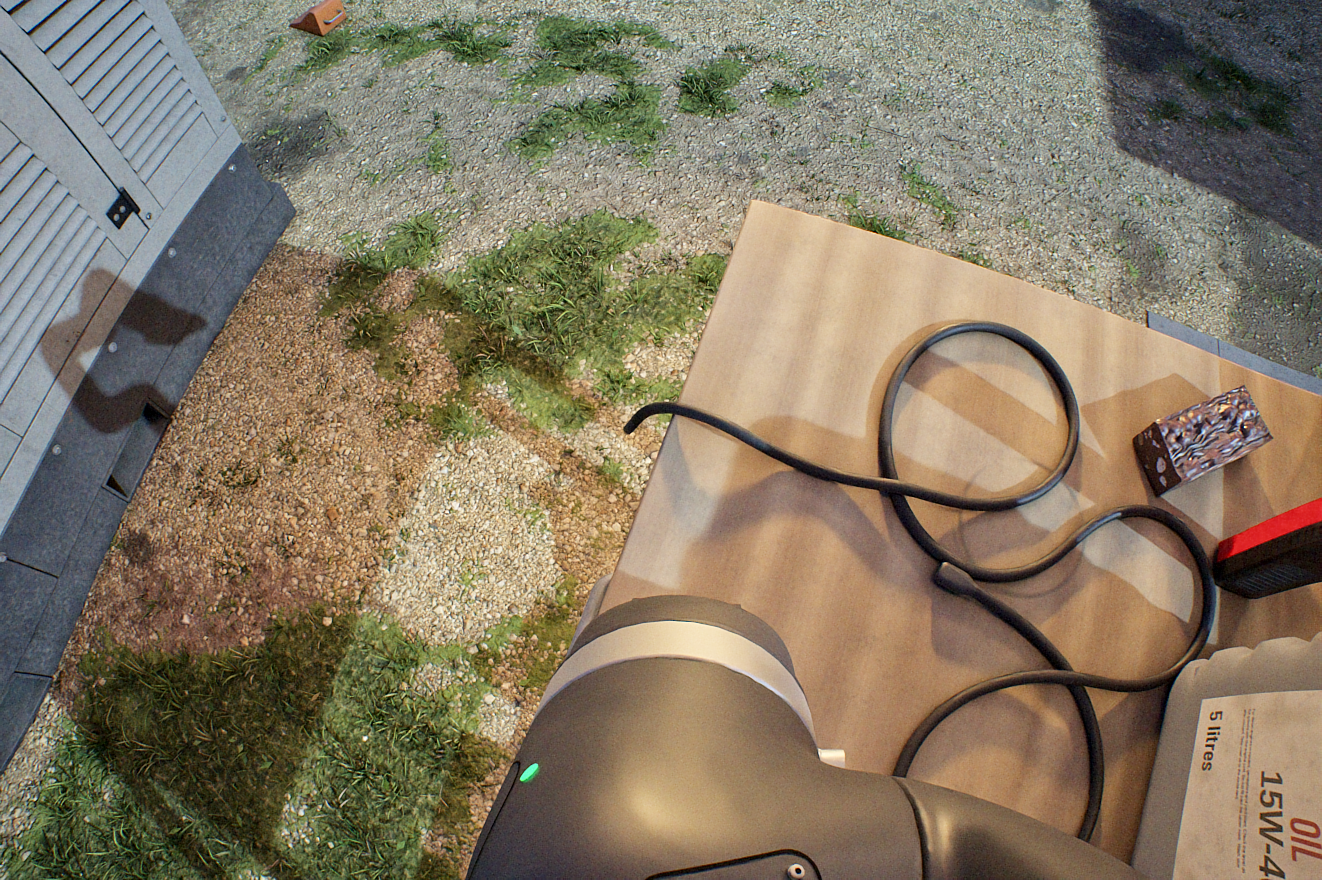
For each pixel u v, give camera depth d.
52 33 0.844
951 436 0.417
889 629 0.370
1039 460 0.407
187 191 1.259
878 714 0.351
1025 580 0.377
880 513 0.399
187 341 1.409
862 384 0.434
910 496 0.391
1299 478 0.390
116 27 0.941
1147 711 0.336
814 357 0.443
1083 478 0.401
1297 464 0.394
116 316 1.170
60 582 1.154
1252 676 0.270
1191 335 1.416
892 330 0.450
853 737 0.346
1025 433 0.415
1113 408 0.420
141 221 1.163
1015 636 0.363
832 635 0.371
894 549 0.389
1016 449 0.411
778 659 0.185
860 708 0.353
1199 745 0.285
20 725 1.104
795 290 0.465
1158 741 0.327
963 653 0.362
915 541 0.390
